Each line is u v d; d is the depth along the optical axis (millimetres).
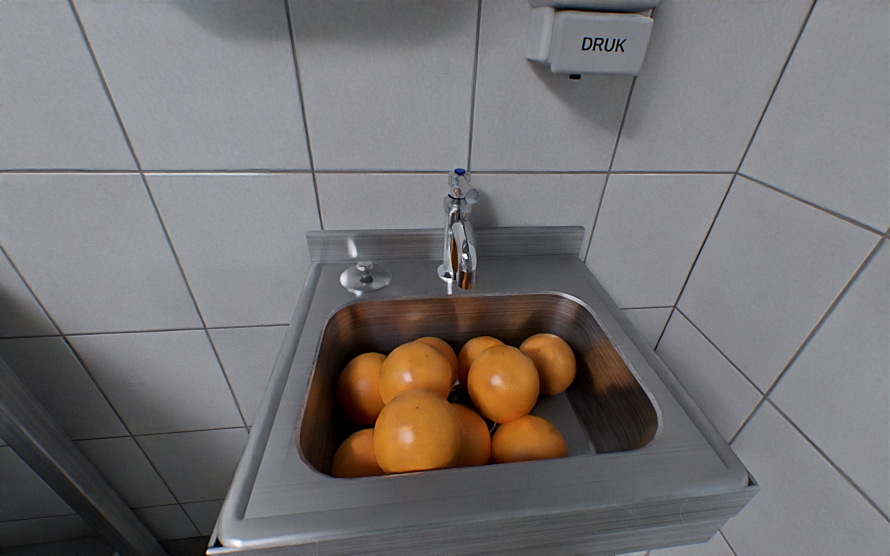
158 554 852
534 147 489
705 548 625
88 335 561
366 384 411
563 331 505
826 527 441
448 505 263
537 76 443
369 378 414
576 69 350
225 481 799
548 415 473
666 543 327
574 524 278
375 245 520
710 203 569
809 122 446
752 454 534
